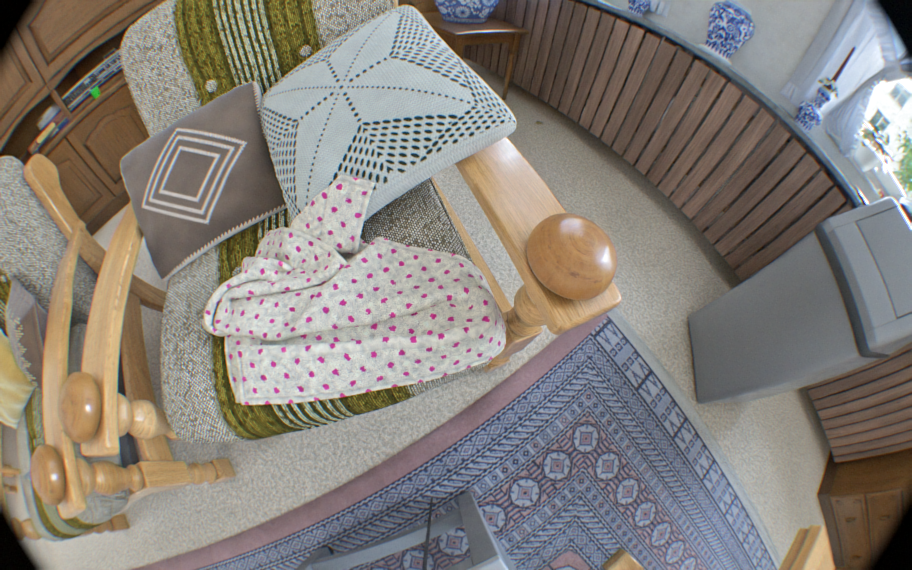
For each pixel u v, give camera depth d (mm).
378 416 697
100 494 170
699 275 976
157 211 318
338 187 338
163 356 303
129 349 440
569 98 1236
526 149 1264
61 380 170
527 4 1091
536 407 720
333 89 334
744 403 703
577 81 1131
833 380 507
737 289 629
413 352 334
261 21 304
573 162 1246
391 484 606
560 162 1235
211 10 242
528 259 293
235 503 517
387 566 489
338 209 354
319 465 616
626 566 442
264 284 336
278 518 517
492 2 959
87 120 533
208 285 377
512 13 1136
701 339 763
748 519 463
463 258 412
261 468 586
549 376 763
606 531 537
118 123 707
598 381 757
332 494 576
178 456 543
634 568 429
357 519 549
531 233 303
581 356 793
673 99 816
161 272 358
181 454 549
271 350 306
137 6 398
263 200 412
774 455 575
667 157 966
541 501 593
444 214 465
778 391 505
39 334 170
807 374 329
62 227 285
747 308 577
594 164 1257
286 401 295
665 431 674
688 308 896
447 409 717
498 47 1384
